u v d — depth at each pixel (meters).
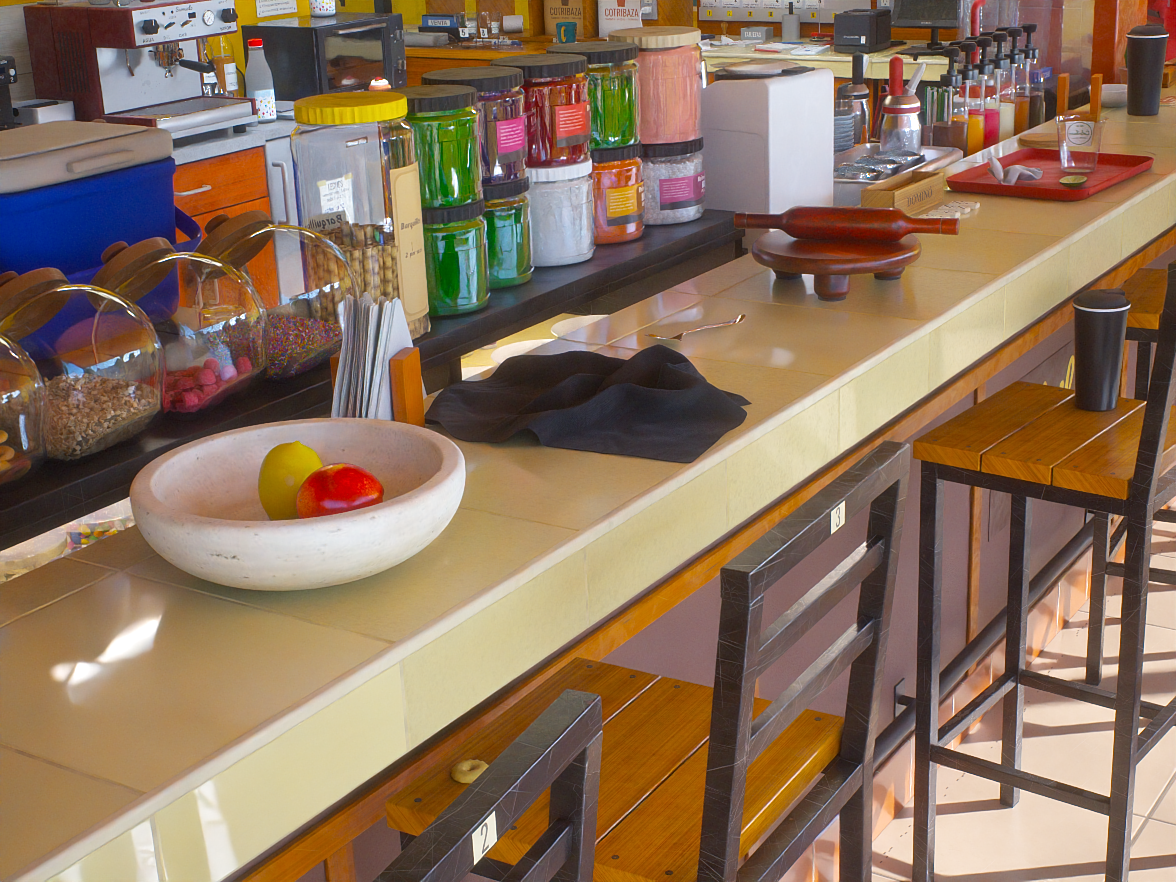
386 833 1.909
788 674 2.733
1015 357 3.371
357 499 1.524
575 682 1.989
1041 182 3.159
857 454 2.803
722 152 2.929
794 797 1.781
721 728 1.519
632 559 1.749
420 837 1.090
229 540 1.463
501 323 2.348
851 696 1.838
